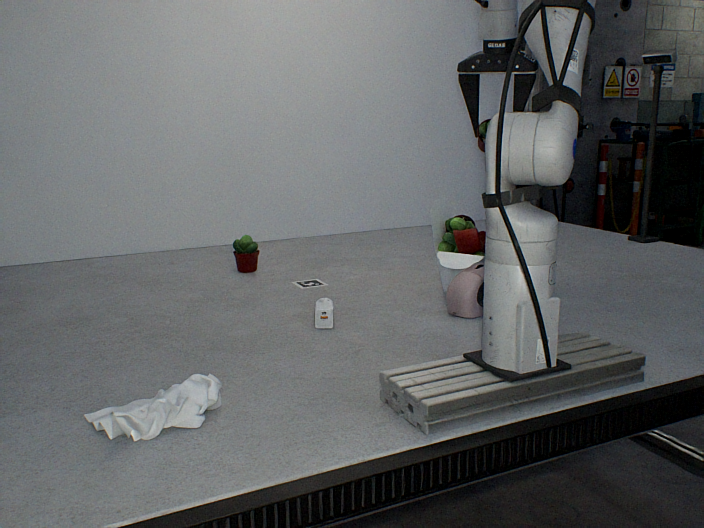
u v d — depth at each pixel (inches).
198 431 33.09
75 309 53.74
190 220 76.36
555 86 32.68
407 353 43.25
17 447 31.84
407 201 88.45
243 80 75.95
